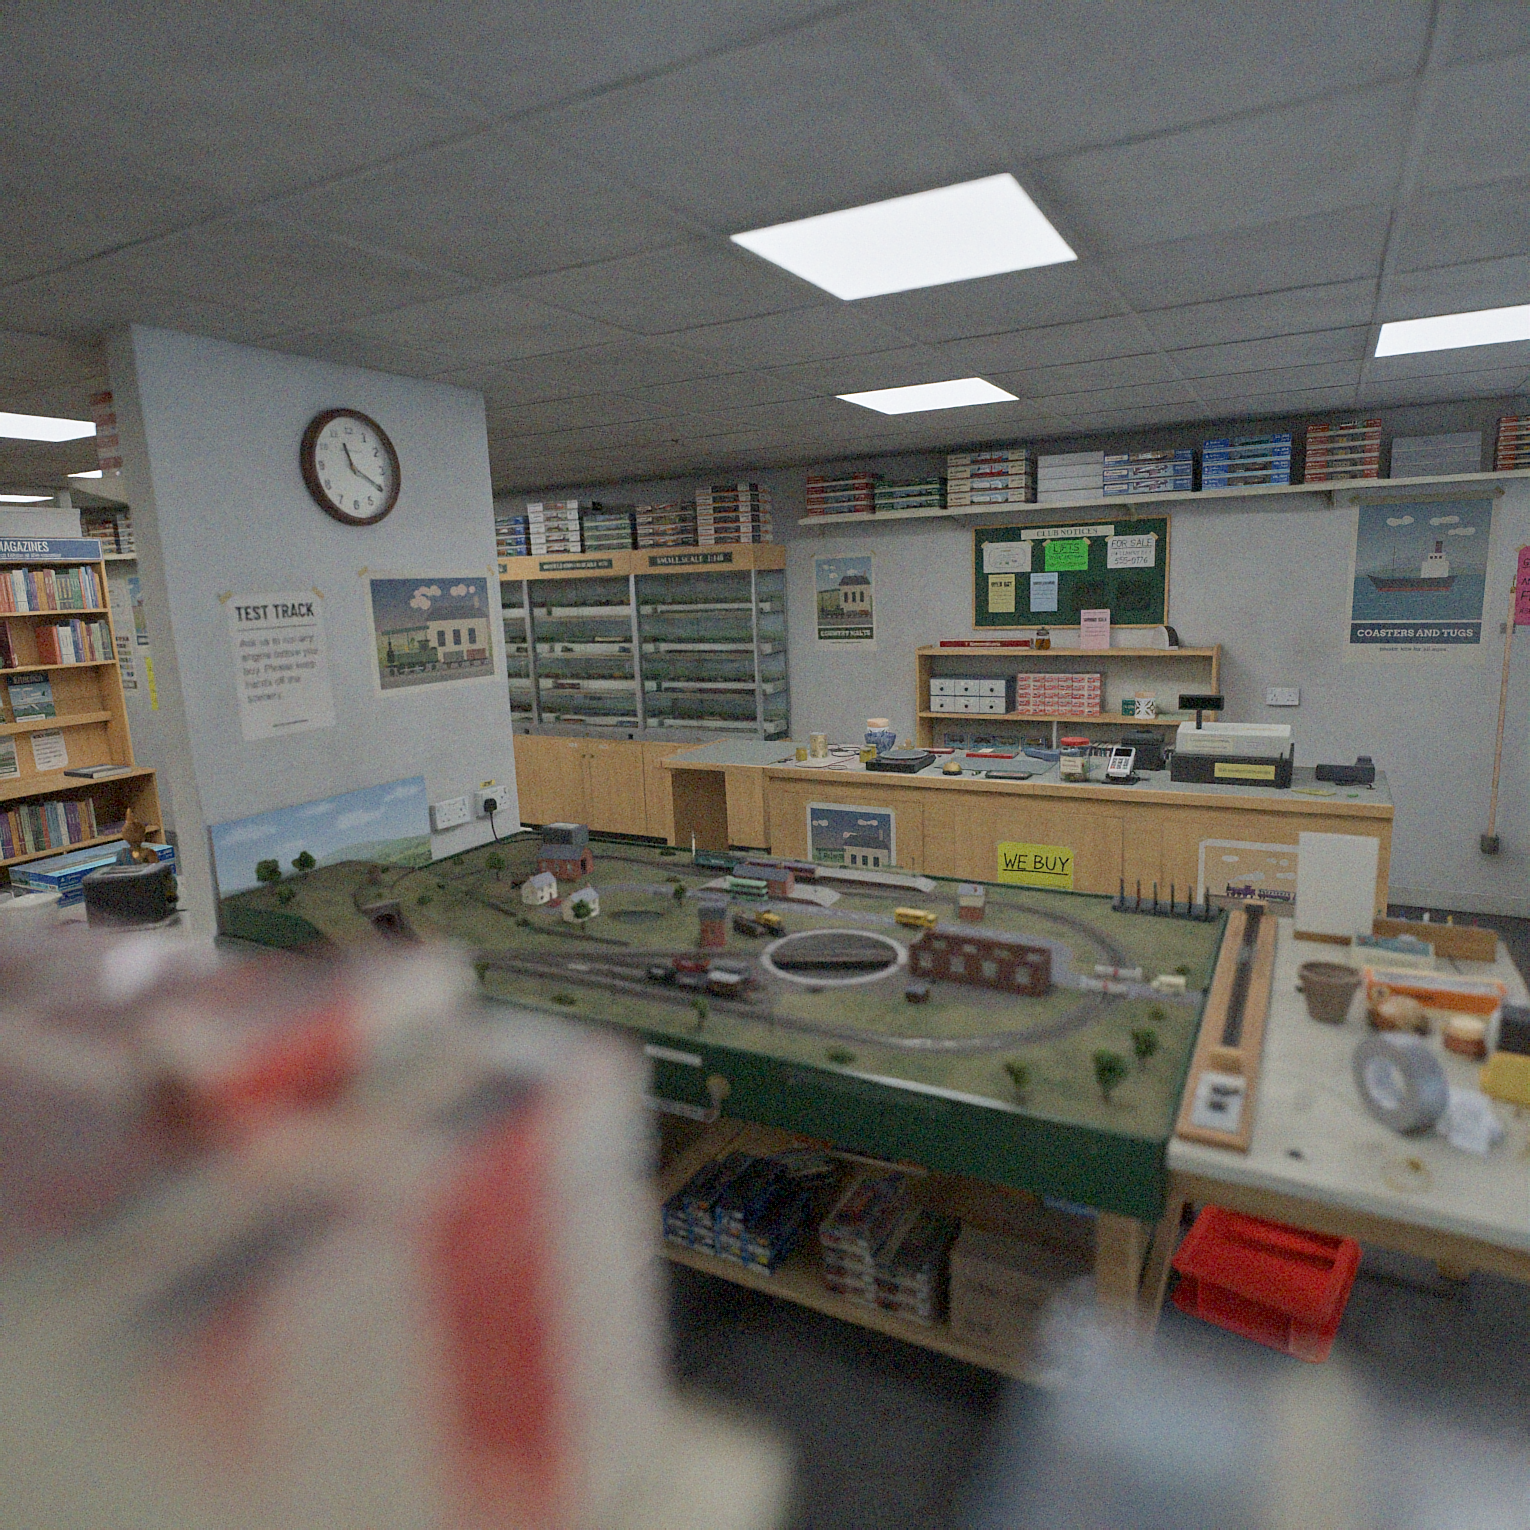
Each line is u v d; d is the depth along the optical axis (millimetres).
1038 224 2010
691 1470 377
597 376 3313
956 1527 1866
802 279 2313
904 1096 1786
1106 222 2014
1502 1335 2272
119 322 2454
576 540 6680
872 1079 1812
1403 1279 2459
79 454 4590
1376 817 3381
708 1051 1979
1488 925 4753
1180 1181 1630
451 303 2408
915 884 2919
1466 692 4795
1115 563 5429
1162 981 2149
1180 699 3857
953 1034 1998
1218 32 1304
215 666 2693
